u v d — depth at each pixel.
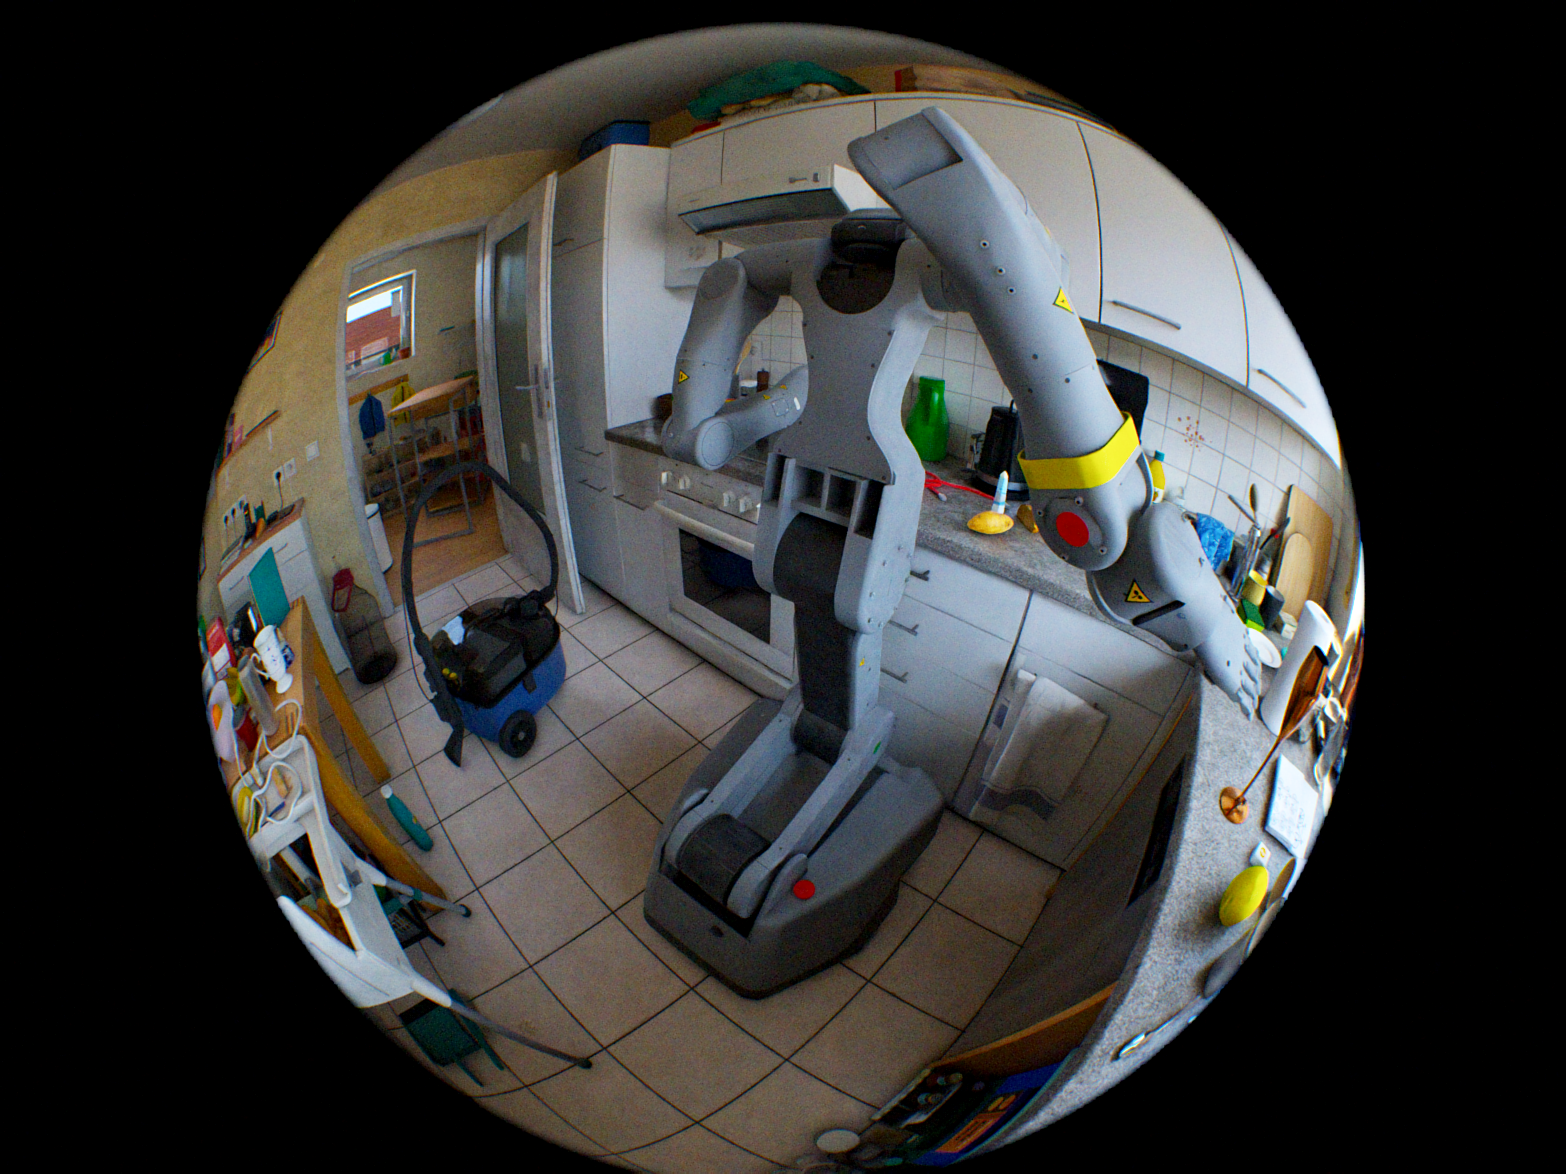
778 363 1.856
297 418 1.317
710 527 1.482
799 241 0.598
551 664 1.653
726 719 1.767
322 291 1.033
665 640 2.128
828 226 1.101
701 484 1.517
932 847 1.333
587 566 2.313
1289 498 0.755
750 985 0.876
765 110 0.991
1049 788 1.043
